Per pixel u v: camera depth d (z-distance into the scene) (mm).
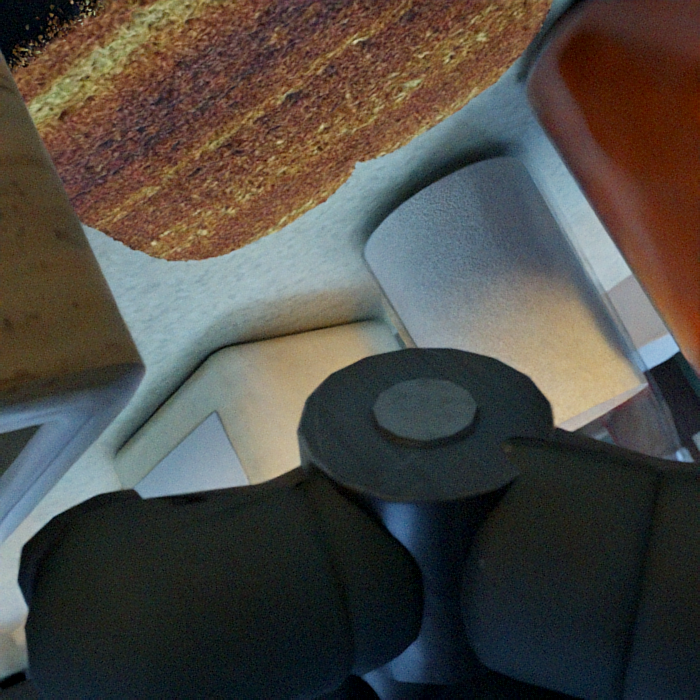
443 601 57
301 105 179
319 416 60
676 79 207
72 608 51
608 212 226
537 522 53
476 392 61
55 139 152
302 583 52
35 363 54
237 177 194
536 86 232
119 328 60
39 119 146
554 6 219
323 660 54
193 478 339
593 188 228
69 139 154
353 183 256
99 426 64
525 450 55
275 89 170
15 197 59
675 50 208
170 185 184
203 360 332
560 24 223
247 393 319
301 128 188
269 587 52
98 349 57
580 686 54
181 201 192
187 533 52
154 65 147
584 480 53
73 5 129
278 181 205
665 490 52
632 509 51
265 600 51
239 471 319
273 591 52
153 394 340
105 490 437
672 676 51
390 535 54
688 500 51
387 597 54
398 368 64
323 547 54
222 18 145
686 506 51
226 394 320
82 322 58
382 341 375
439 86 200
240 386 319
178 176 182
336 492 55
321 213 264
